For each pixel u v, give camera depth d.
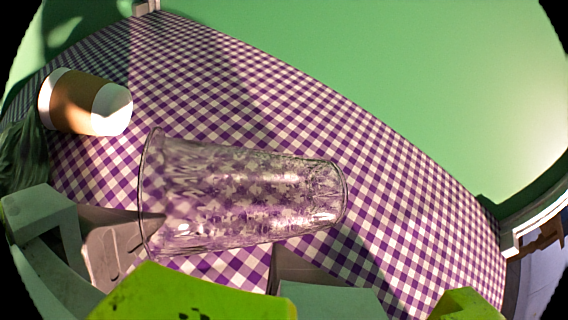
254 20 0.257
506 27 0.099
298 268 0.069
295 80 0.261
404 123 0.243
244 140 0.187
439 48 0.162
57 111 0.100
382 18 0.177
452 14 0.131
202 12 0.289
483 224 0.209
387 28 0.181
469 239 0.188
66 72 0.104
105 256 0.050
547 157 0.126
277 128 0.206
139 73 0.205
